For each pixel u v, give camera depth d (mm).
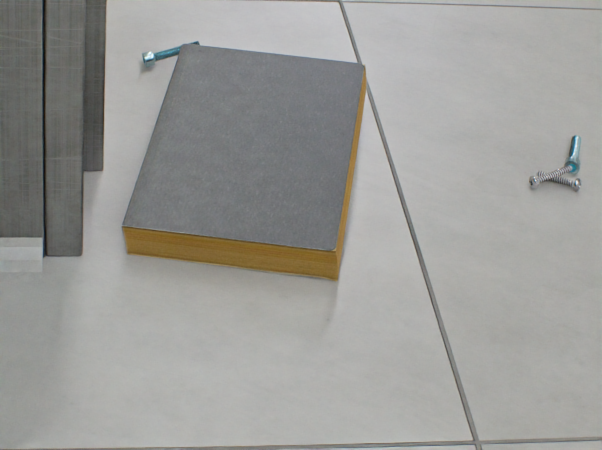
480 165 923
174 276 809
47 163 780
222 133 875
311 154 865
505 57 1039
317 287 811
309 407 733
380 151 927
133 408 722
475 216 878
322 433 719
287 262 811
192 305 790
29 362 743
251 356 761
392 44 1041
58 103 762
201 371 748
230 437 712
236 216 819
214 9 1062
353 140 880
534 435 729
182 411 724
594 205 898
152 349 759
